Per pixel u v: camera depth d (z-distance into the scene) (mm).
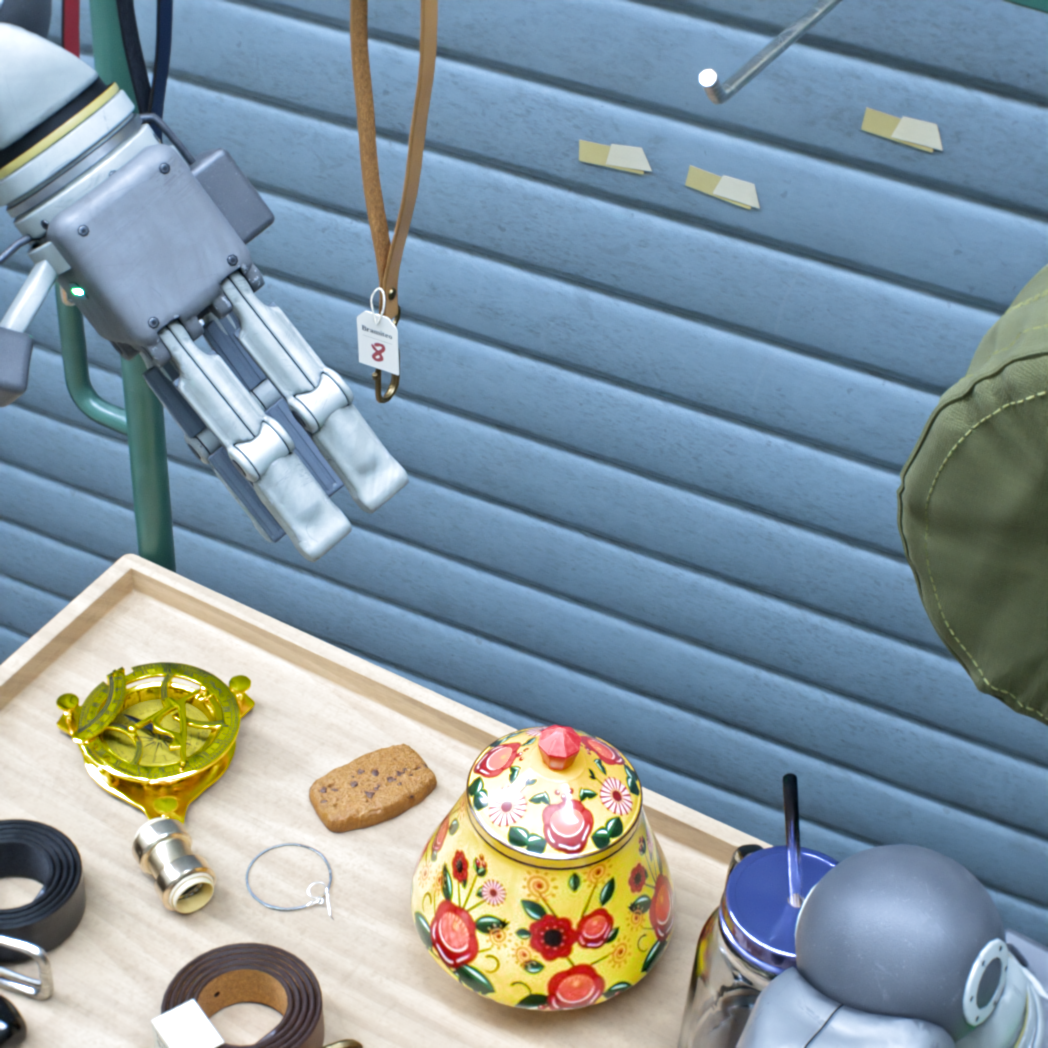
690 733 1631
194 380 729
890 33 1189
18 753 1200
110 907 1115
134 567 1303
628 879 1028
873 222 1272
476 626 1667
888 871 662
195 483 1714
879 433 1369
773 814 1651
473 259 1438
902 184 1253
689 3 1238
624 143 1319
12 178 708
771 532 1466
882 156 1242
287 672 1267
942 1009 647
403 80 1366
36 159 703
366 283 1491
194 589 1290
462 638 1686
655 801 1171
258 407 742
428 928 1056
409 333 1504
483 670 1695
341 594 1720
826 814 1619
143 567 1303
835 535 1449
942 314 1292
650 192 1333
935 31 1176
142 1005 1065
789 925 952
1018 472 708
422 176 1408
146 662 1266
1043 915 1584
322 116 1424
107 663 1264
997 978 663
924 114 1212
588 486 1517
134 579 1309
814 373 1364
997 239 1241
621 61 1282
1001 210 1235
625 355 1425
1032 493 709
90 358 1678
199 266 719
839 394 1365
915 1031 642
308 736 1225
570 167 1349
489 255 1435
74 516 1813
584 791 1009
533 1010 1078
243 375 800
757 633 1531
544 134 1341
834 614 1491
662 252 1358
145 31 1437
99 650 1272
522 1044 1060
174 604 1301
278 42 1392
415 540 1638
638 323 1404
